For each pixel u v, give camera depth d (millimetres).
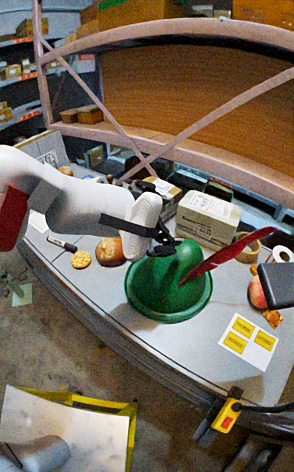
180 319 444
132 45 815
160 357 391
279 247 515
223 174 595
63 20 1460
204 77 520
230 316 453
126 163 1140
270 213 2159
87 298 514
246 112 517
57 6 1203
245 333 414
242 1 223
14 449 149
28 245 626
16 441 258
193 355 390
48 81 879
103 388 978
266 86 343
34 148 824
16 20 1013
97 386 985
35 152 837
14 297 1393
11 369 977
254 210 2191
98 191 230
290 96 387
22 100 1846
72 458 260
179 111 664
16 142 1790
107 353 1149
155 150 705
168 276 438
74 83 1028
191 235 620
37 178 159
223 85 502
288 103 406
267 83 336
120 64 650
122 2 369
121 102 785
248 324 430
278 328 411
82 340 1205
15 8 848
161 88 639
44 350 1123
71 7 1343
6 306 1331
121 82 712
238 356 376
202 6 1040
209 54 450
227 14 972
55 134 886
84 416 364
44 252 604
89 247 621
